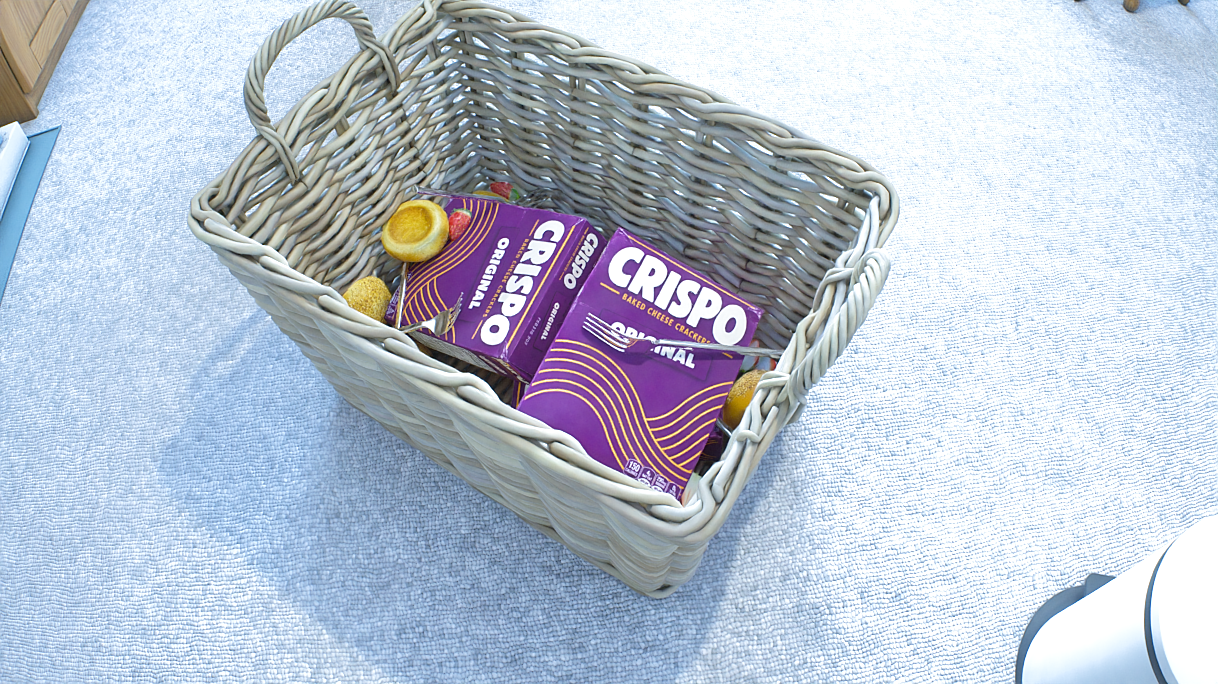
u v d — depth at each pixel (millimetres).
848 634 773
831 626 779
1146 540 805
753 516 841
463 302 819
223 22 1320
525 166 910
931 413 898
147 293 1006
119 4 1397
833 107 1157
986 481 853
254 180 688
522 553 824
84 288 1014
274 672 756
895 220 643
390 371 601
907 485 854
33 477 863
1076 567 795
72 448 885
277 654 766
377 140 799
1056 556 804
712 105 702
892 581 800
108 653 755
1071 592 777
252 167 681
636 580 740
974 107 1162
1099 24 1298
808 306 816
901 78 1193
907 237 1029
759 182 730
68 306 999
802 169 693
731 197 774
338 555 823
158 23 1340
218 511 847
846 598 792
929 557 811
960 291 985
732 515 842
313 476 869
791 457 875
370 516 845
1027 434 880
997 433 882
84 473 868
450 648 773
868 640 769
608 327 701
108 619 775
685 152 759
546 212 820
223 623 780
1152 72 1232
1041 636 729
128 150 1156
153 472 870
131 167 1135
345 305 593
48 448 884
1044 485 851
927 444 878
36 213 1097
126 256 1041
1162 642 492
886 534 826
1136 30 1298
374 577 811
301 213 767
